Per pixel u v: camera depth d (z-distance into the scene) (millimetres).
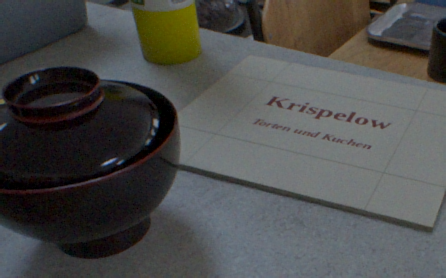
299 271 315
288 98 470
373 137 424
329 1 1038
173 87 490
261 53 554
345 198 362
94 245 312
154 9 488
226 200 365
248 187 377
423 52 868
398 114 454
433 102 472
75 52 542
